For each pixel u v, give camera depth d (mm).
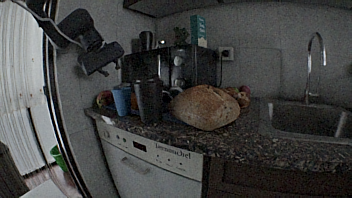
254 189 306
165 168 453
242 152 265
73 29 357
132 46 868
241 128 373
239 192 330
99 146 706
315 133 525
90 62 450
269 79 721
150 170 509
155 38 1046
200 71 635
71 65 540
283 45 631
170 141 354
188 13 865
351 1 264
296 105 572
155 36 1042
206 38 791
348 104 468
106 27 670
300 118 566
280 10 578
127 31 807
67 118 549
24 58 860
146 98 395
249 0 636
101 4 597
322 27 471
